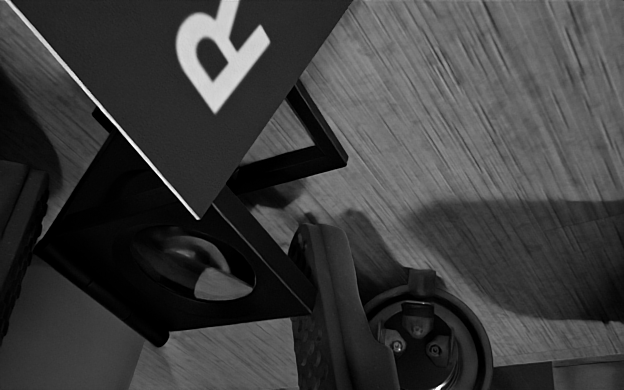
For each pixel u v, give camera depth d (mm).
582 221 144
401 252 169
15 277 96
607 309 170
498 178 139
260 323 221
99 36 61
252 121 81
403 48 118
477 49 114
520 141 129
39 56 140
